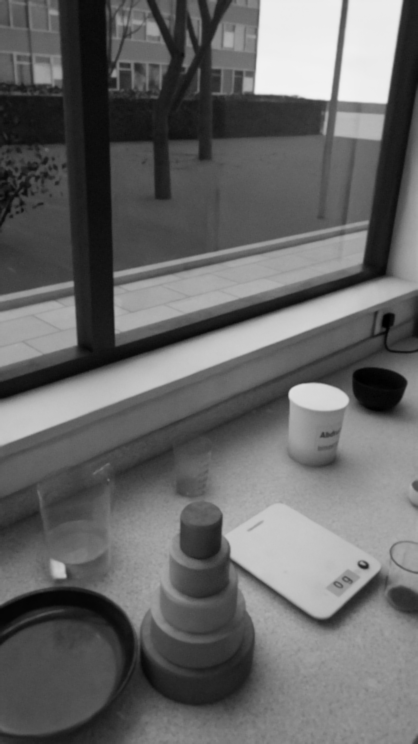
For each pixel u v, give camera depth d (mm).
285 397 1506
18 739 657
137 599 898
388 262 1949
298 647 833
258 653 821
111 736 709
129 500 1110
